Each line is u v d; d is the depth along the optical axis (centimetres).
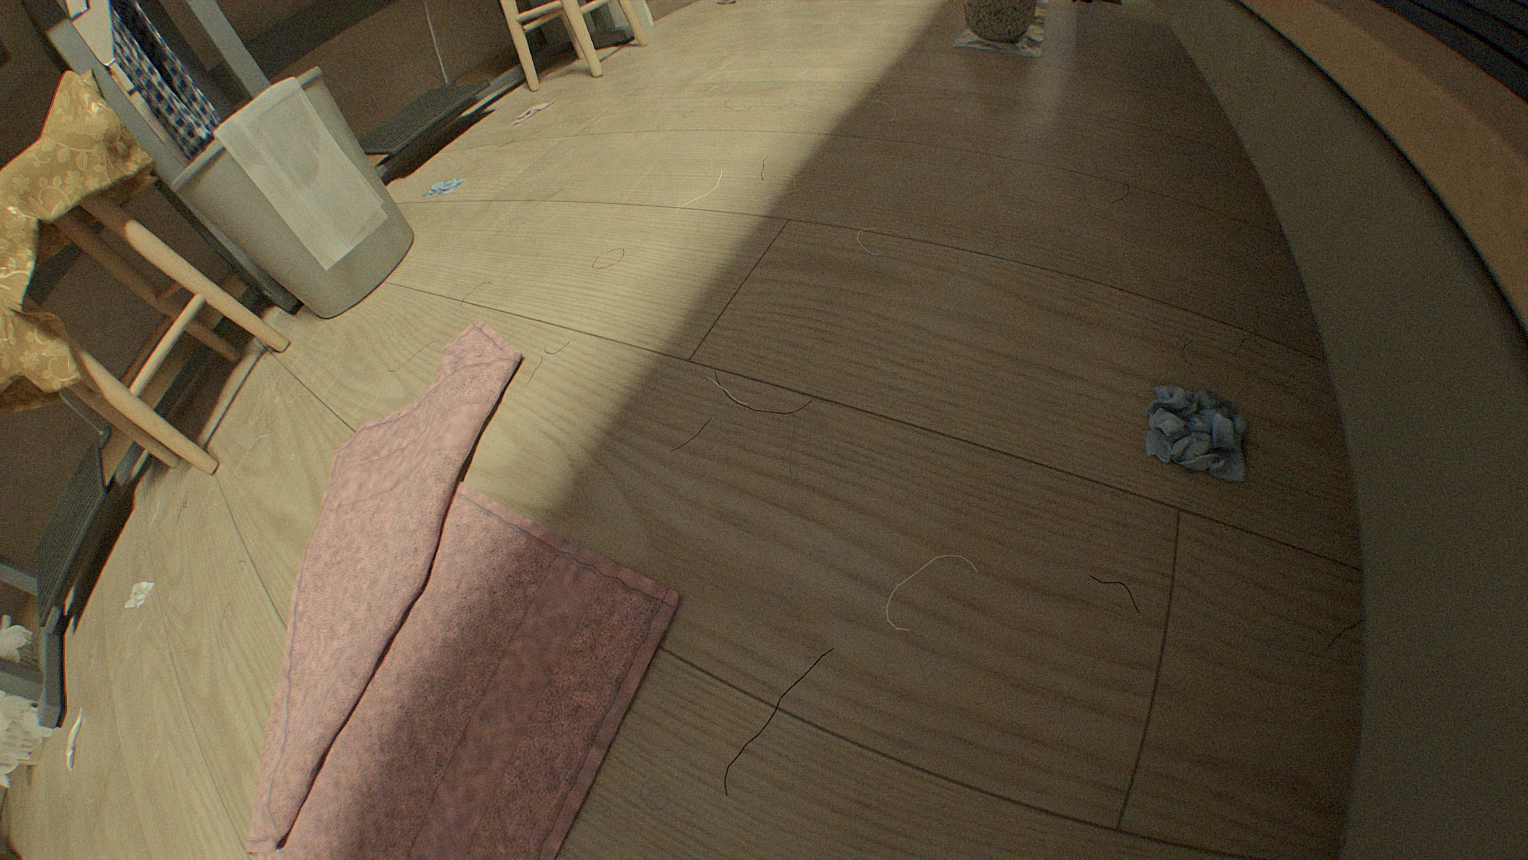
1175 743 18.0
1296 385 26.6
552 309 44.2
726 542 28.8
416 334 47.7
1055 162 45.2
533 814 21.0
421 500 31.1
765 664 24.6
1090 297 34.3
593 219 52.3
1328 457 23.2
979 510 27.2
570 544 30.0
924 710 22.0
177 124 40.5
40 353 19.9
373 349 48.4
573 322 42.4
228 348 57.6
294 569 33.1
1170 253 35.6
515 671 25.8
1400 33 6.0
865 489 29.2
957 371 32.6
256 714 25.6
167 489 46.1
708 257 43.9
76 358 24.6
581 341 40.8
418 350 45.8
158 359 36.2
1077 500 26.2
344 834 20.1
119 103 26.1
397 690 25.7
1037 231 39.3
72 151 18.8
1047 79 58.4
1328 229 7.2
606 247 48.3
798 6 100.7
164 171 36.4
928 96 57.6
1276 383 27.1
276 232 42.0
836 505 28.9
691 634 26.1
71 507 37.8
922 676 22.9
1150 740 18.4
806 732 22.4
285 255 44.8
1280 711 16.8
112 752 22.7
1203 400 25.7
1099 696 20.4
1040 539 25.5
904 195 44.7
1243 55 11.1
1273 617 19.6
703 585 27.6
